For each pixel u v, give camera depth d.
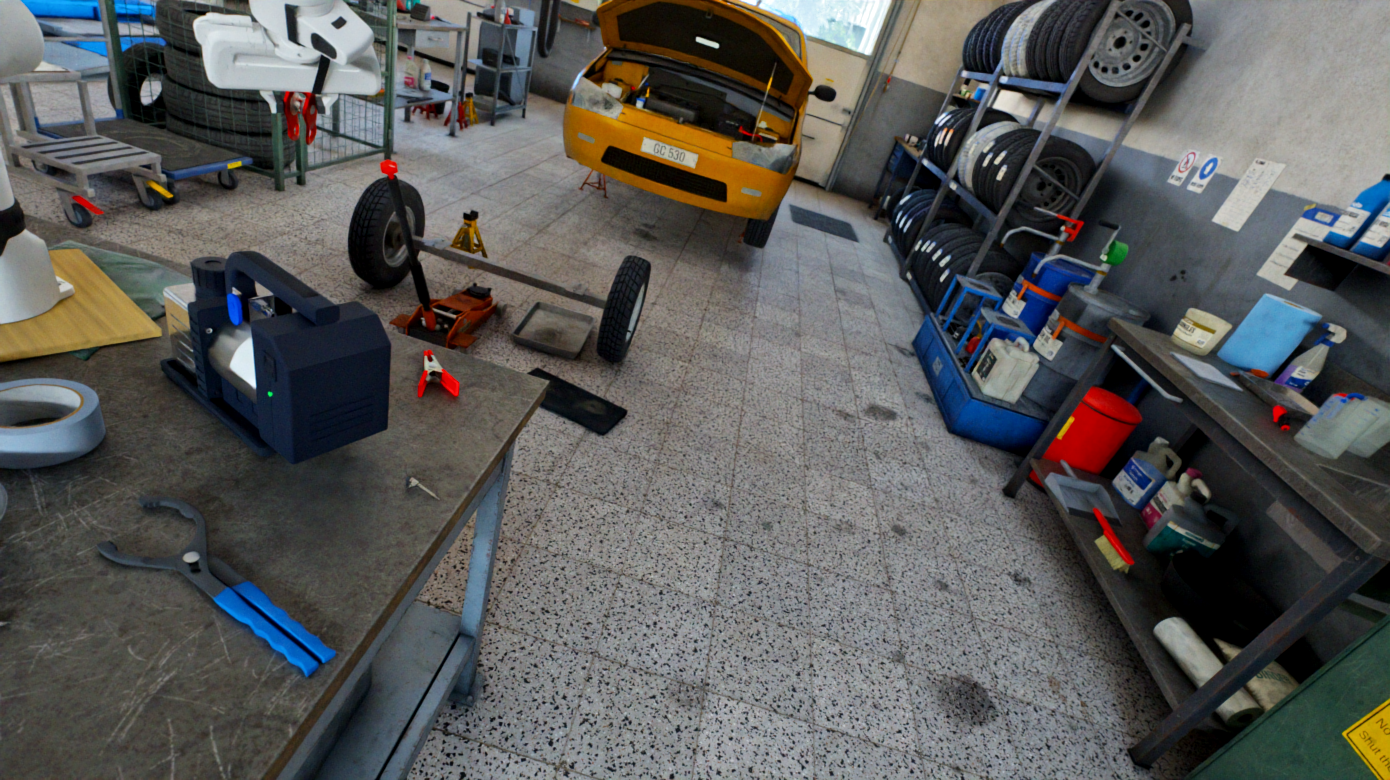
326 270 2.987
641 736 1.521
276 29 0.759
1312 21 2.853
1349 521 1.474
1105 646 2.272
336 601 0.657
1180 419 2.880
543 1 6.055
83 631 0.565
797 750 1.603
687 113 4.349
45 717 0.504
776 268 4.999
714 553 2.116
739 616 1.917
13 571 0.592
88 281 0.969
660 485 2.337
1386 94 2.398
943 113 6.245
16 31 0.757
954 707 1.855
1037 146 3.842
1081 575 2.605
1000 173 4.076
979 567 2.458
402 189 2.812
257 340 0.691
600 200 5.225
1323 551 1.626
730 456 2.622
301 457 0.751
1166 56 3.543
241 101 3.547
